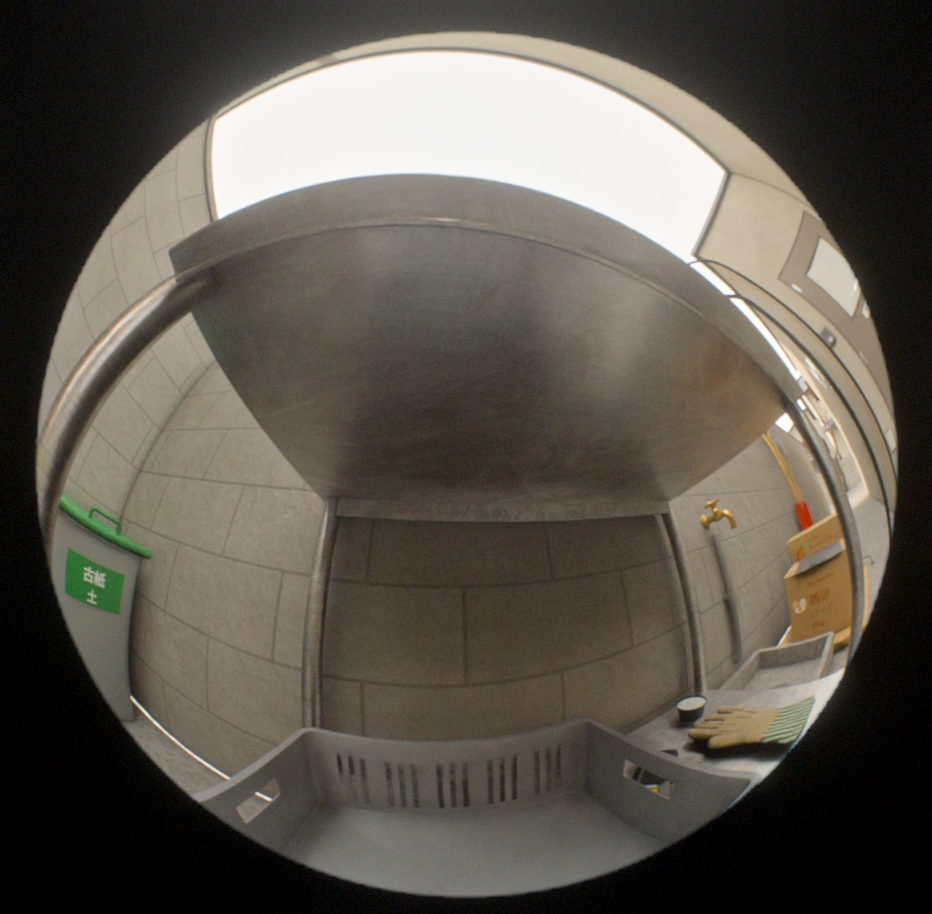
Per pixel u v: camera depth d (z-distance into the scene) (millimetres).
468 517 451
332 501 432
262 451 538
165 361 457
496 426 277
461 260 127
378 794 123
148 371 381
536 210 96
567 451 325
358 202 85
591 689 333
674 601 446
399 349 186
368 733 253
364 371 202
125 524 284
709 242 1004
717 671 312
